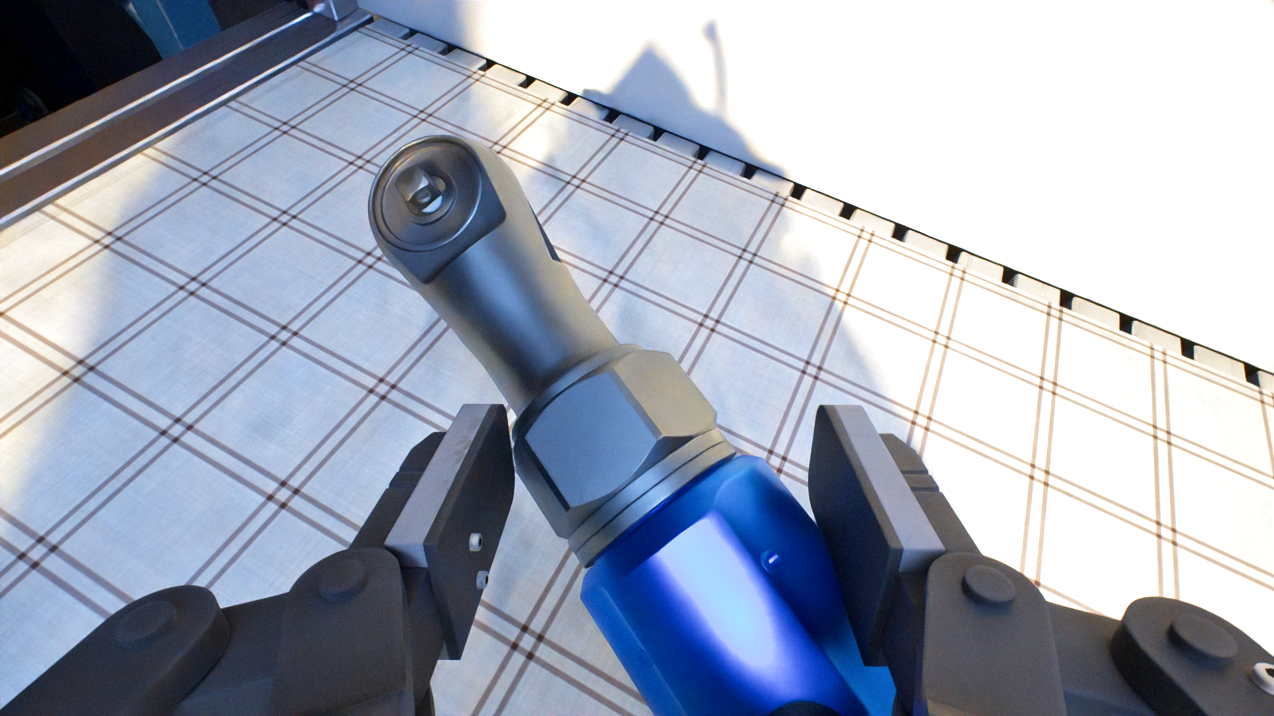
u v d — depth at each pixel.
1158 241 0.351
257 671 0.064
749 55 0.383
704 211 0.404
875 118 0.375
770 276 0.376
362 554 0.073
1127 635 0.062
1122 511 0.306
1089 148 0.333
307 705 0.056
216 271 0.331
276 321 0.317
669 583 0.089
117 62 1.132
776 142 0.418
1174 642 0.060
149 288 0.320
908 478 0.092
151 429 0.276
